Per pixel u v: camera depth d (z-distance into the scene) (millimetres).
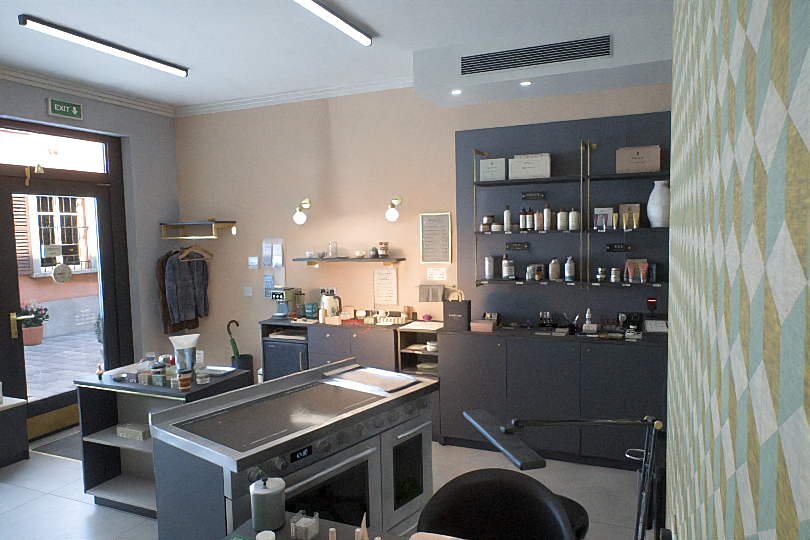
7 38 3572
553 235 4283
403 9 3243
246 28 3490
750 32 409
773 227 328
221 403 2517
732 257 484
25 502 3538
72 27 3409
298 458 2182
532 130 4283
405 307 4736
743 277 427
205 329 5770
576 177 3916
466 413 1402
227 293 5618
